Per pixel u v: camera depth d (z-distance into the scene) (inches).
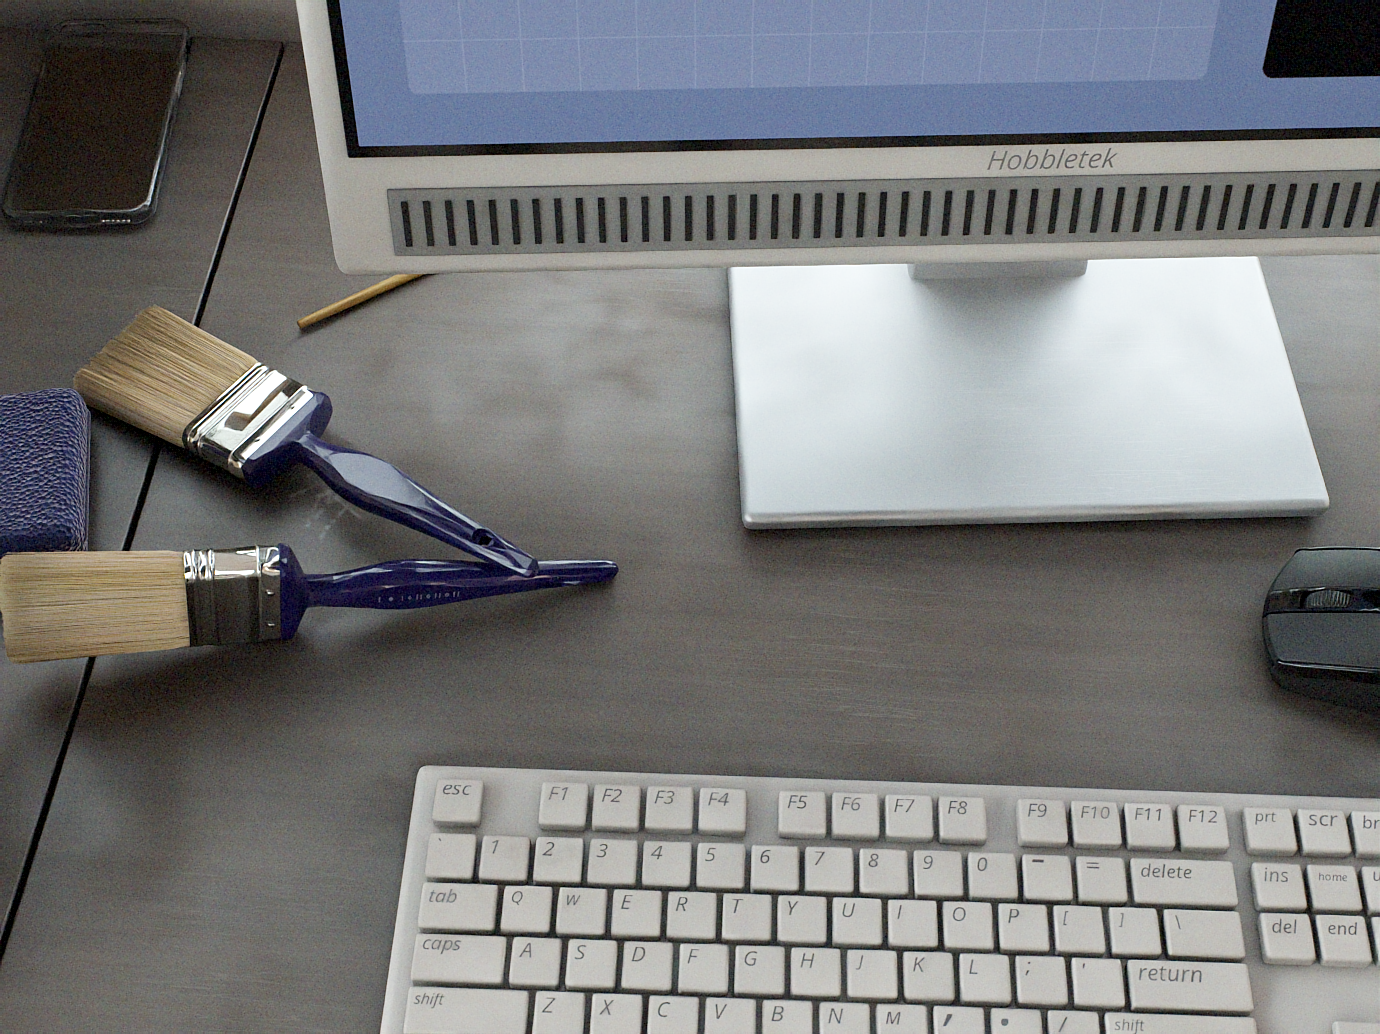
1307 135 27.98
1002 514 29.71
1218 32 26.82
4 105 35.97
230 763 27.43
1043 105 27.49
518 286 33.18
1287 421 30.78
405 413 31.42
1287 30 26.84
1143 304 32.33
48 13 38.55
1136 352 31.67
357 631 28.82
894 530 30.01
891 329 31.96
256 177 34.81
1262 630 28.53
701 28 26.52
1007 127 27.71
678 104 27.29
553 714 27.95
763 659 28.54
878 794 26.60
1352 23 26.80
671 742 27.67
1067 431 30.64
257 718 27.89
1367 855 25.93
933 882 25.55
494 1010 24.44
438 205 28.28
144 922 25.94
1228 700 28.14
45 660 27.66
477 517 30.13
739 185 28.22
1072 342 31.80
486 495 30.40
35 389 31.71
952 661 28.53
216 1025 25.06
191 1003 25.24
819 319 32.09
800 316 32.13
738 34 26.60
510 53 26.68
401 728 27.80
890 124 27.61
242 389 30.69
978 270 32.57
